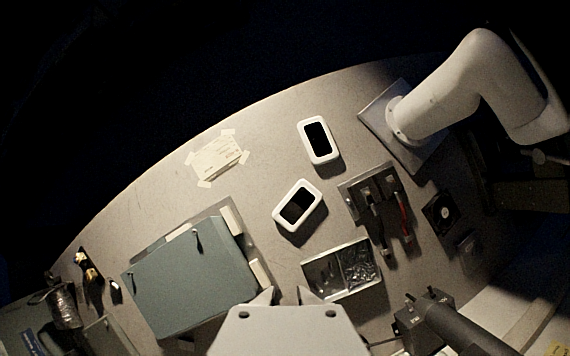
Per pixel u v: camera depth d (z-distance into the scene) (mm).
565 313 176
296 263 455
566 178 150
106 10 546
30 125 902
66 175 1279
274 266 456
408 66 384
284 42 1155
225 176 430
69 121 940
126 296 470
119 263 458
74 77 758
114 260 457
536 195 249
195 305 375
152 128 1247
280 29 1133
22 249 692
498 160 359
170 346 488
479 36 101
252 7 1087
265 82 1209
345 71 393
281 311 120
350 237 447
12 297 558
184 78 1194
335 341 88
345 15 1095
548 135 104
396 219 441
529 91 97
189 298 373
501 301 379
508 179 325
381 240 437
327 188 433
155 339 486
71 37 379
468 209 435
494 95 145
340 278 457
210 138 419
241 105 1234
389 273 458
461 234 444
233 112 1241
